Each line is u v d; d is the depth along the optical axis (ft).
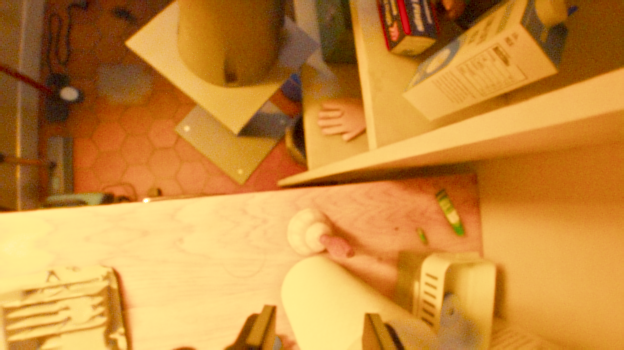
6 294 0.851
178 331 1.130
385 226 1.515
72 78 3.409
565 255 1.244
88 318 0.946
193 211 1.198
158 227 1.142
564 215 1.245
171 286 1.139
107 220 1.074
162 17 1.629
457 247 1.687
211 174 3.978
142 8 3.775
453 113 1.330
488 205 1.726
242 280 1.244
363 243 1.462
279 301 1.292
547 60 0.676
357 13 1.195
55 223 1.003
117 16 3.645
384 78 1.202
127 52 3.678
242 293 1.238
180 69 1.650
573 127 0.484
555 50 0.688
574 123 0.435
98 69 3.526
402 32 1.081
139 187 3.623
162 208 1.154
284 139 4.379
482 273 1.306
